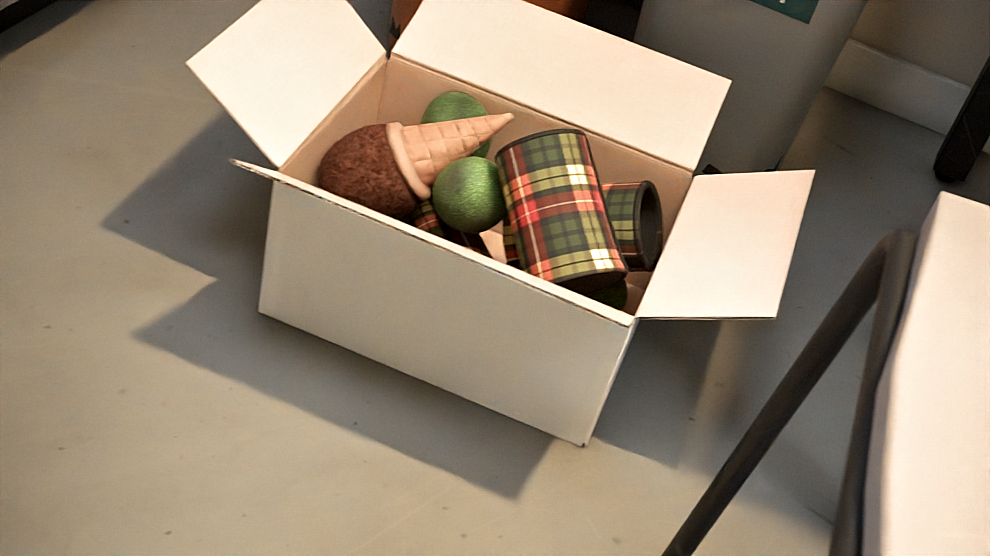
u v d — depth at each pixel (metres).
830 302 1.297
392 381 1.069
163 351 1.034
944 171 1.517
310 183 1.092
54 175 1.163
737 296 0.963
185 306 1.078
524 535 0.980
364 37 1.151
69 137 1.209
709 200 1.095
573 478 1.035
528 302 0.991
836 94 1.634
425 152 1.067
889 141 1.575
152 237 1.132
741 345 1.212
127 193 1.168
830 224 1.405
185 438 0.973
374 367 1.076
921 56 1.587
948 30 1.557
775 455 1.111
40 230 1.105
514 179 1.006
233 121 1.288
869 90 1.624
